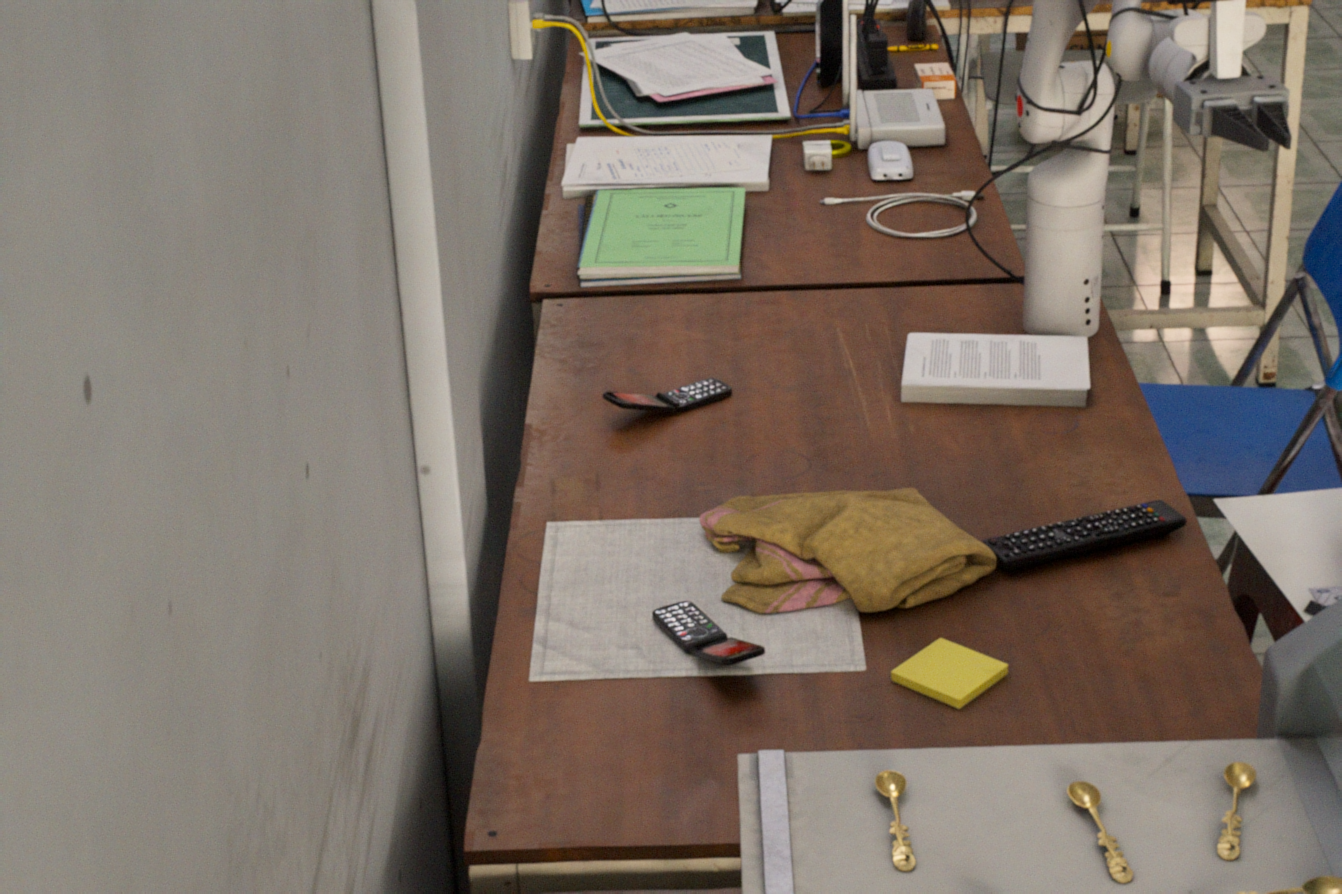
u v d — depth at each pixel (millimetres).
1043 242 2693
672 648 2126
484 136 2937
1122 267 4919
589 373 2703
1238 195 5296
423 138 2022
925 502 2335
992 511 2351
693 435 2540
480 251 2841
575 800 1912
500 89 3185
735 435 2536
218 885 1284
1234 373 4405
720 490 2416
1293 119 4103
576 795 1918
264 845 1414
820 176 3304
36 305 974
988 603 2182
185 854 1209
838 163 3353
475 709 2288
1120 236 5086
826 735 1987
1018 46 6178
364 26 1935
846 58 3517
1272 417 3222
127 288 1126
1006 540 2246
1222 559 3003
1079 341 2682
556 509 2391
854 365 2696
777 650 2115
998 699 2029
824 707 2027
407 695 2067
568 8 4827
